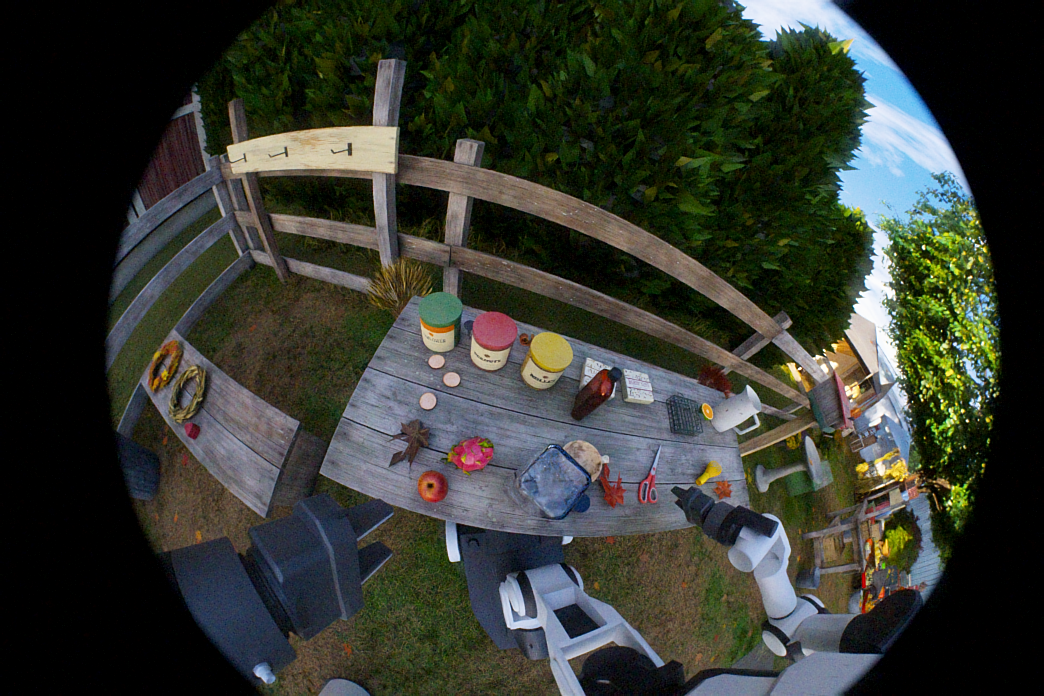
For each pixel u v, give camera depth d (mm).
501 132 1127
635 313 1356
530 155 1221
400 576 649
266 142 336
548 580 432
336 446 385
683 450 729
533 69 870
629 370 812
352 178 1207
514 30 577
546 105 975
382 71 333
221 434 316
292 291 1150
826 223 1315
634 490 588
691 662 568
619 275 1965
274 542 50
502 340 575
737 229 1539
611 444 655
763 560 254
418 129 976
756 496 1595
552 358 597
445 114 950
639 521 534
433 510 405
